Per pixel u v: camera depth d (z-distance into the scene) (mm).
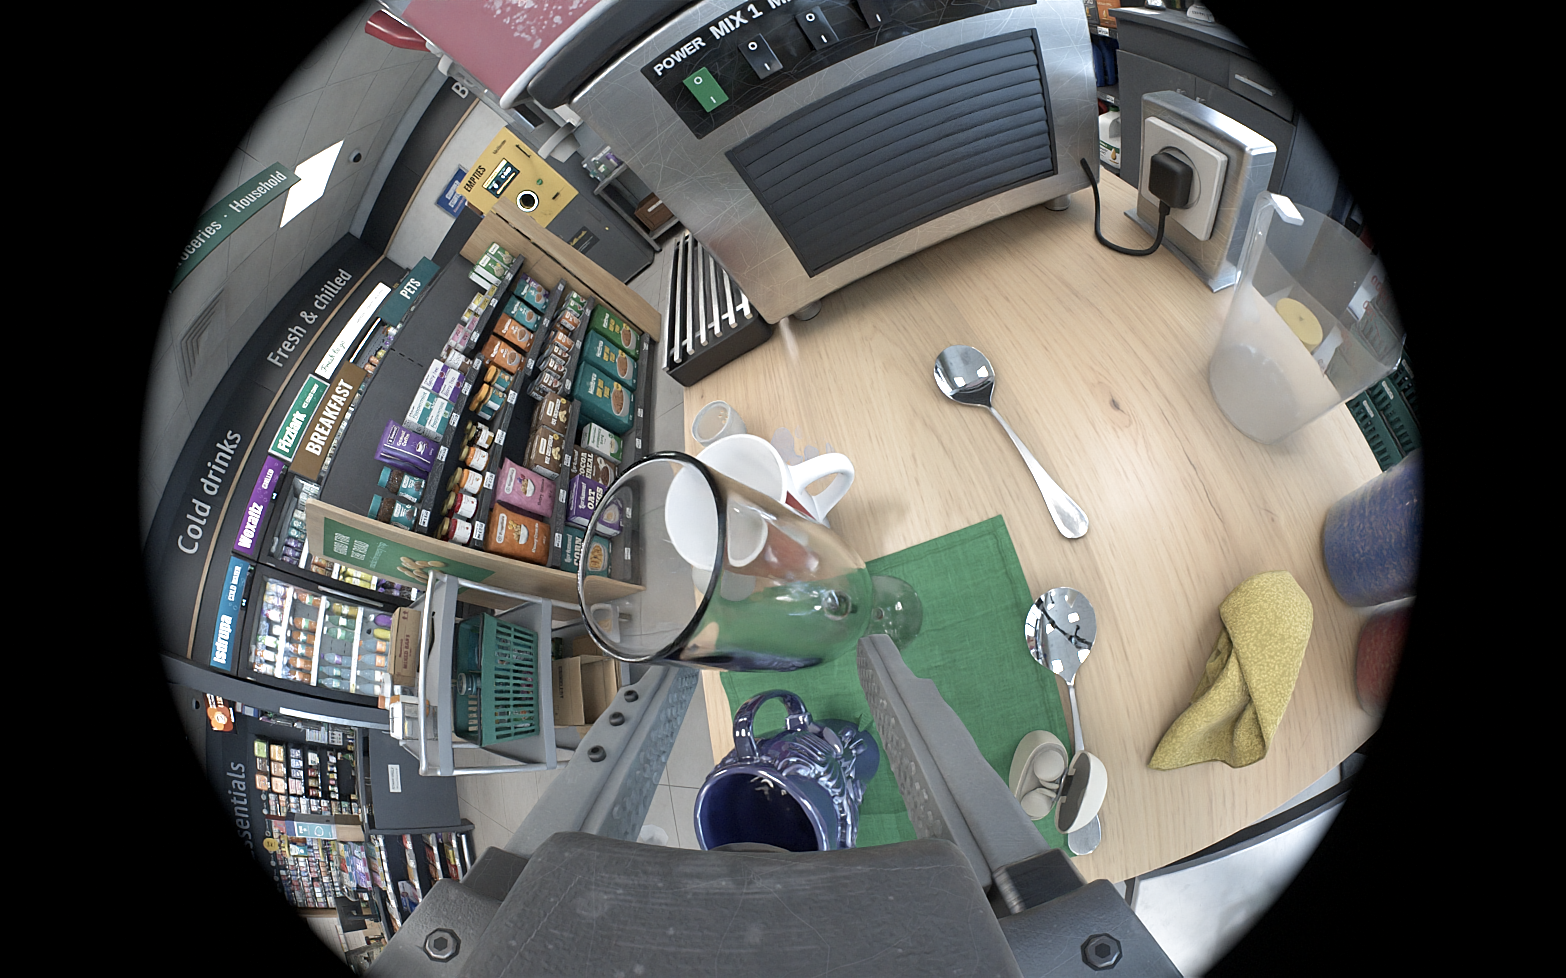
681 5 117
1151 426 199
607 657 1344
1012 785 152
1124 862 111
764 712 274
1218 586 144
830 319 388
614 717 75
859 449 317
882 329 349
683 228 3103
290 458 1229
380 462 949
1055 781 135
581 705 1145
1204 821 92
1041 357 259
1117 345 226
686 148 211
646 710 83
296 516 1253
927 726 72
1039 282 278
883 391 325
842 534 298
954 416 284
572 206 2374
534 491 1291
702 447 415
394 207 2075
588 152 2481
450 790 1842
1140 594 175
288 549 1155
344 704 1128
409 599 1878
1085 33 108
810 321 402
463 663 1035
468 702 986
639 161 212
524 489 1254
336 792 1700
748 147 217
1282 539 121
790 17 132
